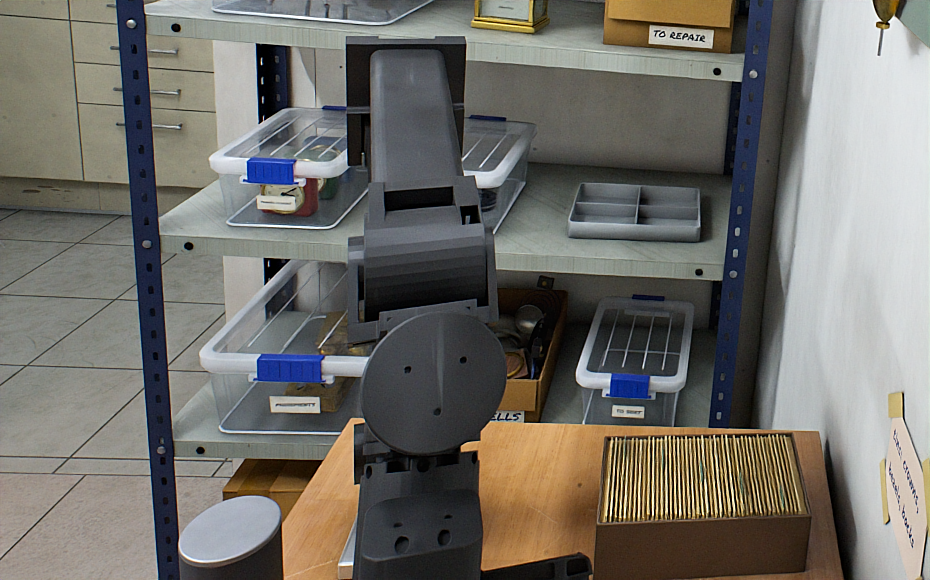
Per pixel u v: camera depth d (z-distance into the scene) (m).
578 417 1.488
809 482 0.873
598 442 0.896
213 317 2.470
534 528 0.777
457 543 0.347
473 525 0.360
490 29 1.308
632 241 1.396
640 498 0.751
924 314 0.619
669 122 1.704
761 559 0.750
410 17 1.329
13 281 2.535
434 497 0.379
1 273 2.568
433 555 0.341
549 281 1.688
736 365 1.849
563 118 1.680
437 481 0.415
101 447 1.943
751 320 1.827
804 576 0.758
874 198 0.820
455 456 0.427
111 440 1.967
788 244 1.471
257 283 1.697
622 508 0.738
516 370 1.455
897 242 0.716
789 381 1.309
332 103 1.627
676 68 1.272
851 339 0.871
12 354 2.218
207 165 2.922
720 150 1.728
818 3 1.350
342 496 0.789
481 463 0.849
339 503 0.781
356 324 0.433
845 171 0.987
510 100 1.661
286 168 1.266
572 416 1.489
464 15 1.384
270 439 1.357
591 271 1.335
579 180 1.617
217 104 1.606
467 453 0.431
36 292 2.494
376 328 0.436
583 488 0.831
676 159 1.724
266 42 1.203
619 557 0.724
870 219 0.830
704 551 0.738
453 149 0.539
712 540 0.736
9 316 2.371
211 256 2.792
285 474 1.442
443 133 0.551
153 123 2.871
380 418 0.366
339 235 1.308
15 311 2.396
